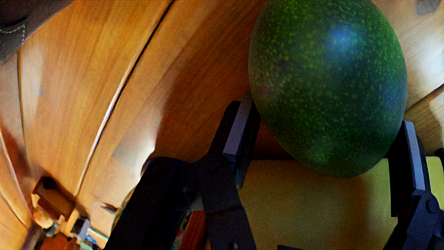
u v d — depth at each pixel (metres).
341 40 0.064
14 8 0.064
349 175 0.102
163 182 0.089
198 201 0.096
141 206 0.084
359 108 0.068
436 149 0.132
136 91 0.194
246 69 0.152
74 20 0.162
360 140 0.074
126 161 0.274
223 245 0.067
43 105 0.259
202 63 0.159
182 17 0.140
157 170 0.091
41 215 0.636
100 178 0.334
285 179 0.163
